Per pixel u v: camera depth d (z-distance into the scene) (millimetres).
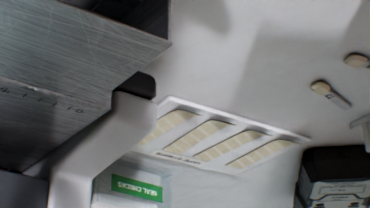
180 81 465
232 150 576
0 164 486
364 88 474
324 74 455
